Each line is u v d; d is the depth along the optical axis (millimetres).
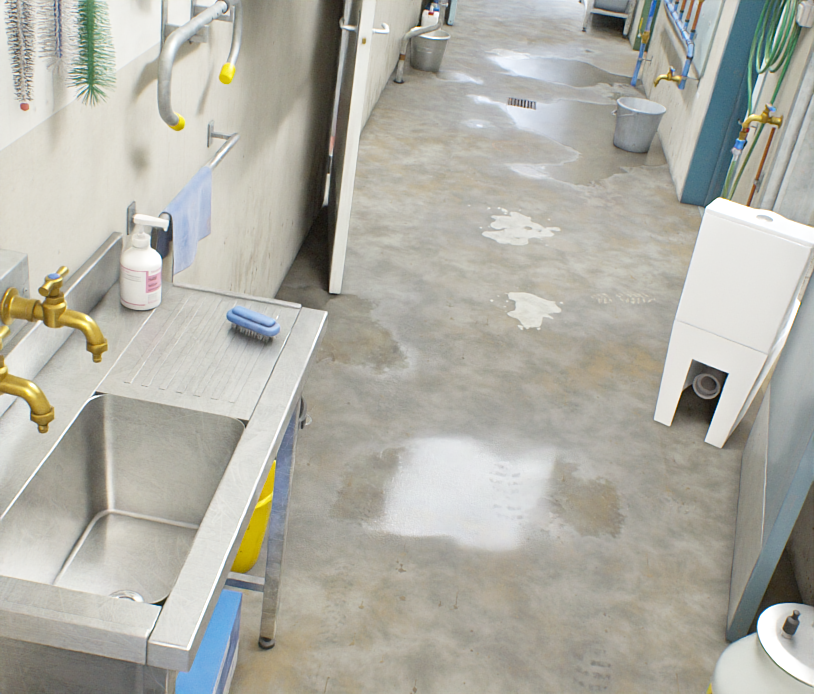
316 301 4004
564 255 4728
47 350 1735
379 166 5394
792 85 3883
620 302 4381
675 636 2686
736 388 3389
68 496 1647
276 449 1674
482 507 3039
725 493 3275
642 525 3072
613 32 9163
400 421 3368
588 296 4387
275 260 3856
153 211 2245
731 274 3255
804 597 2869
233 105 2781
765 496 2728
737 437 3576
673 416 3637
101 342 1423
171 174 2328
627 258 4801
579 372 3813
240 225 3143
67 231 1779
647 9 8478
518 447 3335
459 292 4247
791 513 2457
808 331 2838
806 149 3882
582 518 3061
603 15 9773
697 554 2990
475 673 2481
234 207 3017
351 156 3770
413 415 3410
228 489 1524
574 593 2774
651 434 3514
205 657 2123
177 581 1348
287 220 3956
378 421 3350
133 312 1932
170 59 1945
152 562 1713
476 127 6207
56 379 1707
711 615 2775
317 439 3217
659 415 3582
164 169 2269
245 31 2762
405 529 2904
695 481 3309
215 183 2742
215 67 2531
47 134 1623
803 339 2885
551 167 5766
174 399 1705
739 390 3386
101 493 1780
